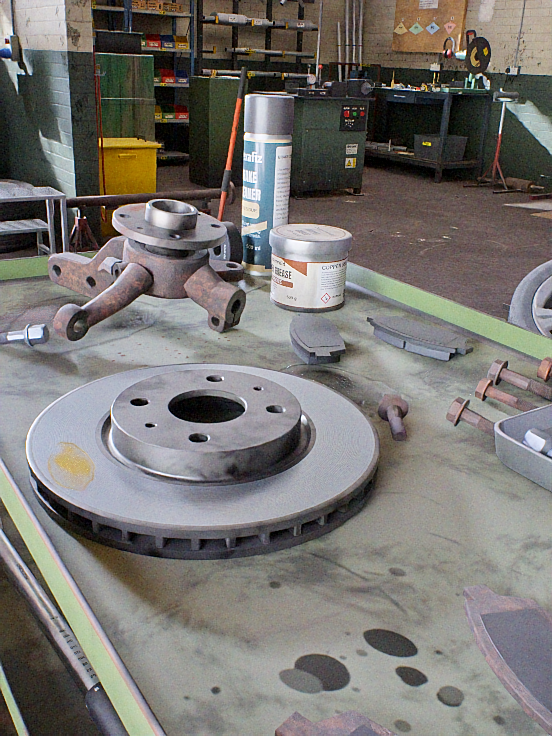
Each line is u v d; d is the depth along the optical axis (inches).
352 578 16.82
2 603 29.88
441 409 25.42
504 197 281.01
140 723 11.89
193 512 17.46
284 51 329.41
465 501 20.05
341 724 12.65
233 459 18.94
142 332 31.12
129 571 16.69
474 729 13.11
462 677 14.22
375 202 257.33
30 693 25.76
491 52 304.67
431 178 320.80
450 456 22.35
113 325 31.75
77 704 25.42
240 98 155.84
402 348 30.64
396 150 340.51
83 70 163.58
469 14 310.57
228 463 18.94
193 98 266.42
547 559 17.81
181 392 21.96
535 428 22.10
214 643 14.75
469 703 13.64
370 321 32.03
